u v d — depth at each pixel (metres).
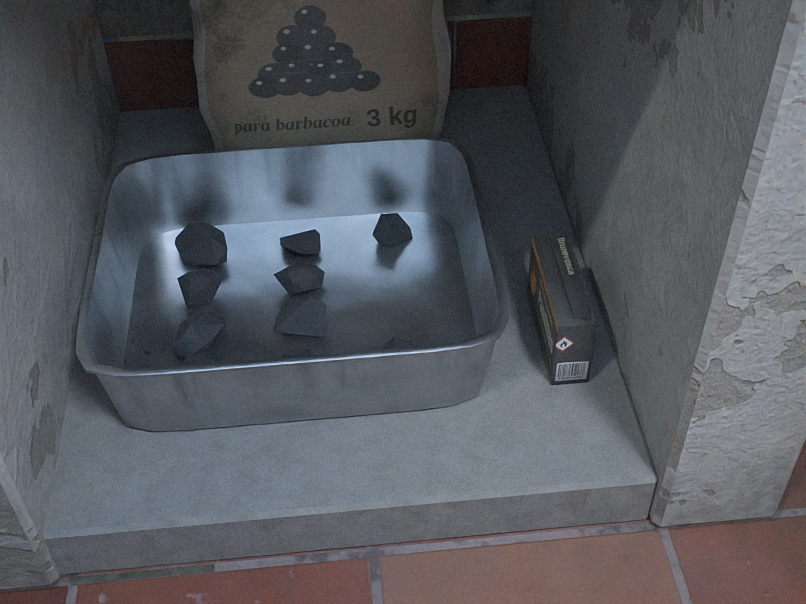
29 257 0.822
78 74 1.033
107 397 0.901
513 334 0.950
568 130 1.055
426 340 0.940
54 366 0.868
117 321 0.926
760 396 0.750
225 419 0.862
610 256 0.930
